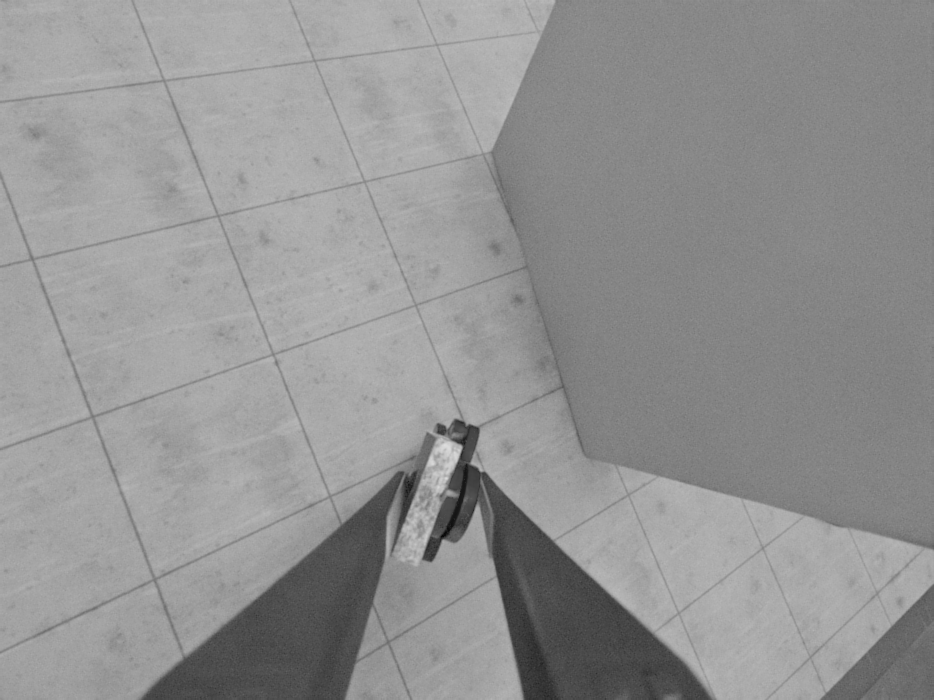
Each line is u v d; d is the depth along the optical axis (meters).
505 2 0.304
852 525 0.113
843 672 0.298
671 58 0.129
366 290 0.243
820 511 0.121
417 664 0.220
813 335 0.110
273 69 0.247
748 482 0.144
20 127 0.206
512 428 0.255
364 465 0.228
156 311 0.211
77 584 0.186
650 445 0.193
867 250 0.094
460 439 0.181
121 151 0.218
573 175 0.196
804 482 0.123
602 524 0.262
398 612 0.221
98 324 0.203
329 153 0.249
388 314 0.244
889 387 0.097
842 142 0.093
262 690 0.053
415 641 0.221
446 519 0.145
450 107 0.278
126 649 0.187
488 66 0.291
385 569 0.223
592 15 0.157
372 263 0.246
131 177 0.217
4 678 0.175
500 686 0.230
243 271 0.225
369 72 0.265
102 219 0.210
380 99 0.264
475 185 0.274
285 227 0.235
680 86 0.129
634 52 0.142
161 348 0.209
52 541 0.186
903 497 0.100
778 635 0.287
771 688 0.279
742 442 0.142
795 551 0.302
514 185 0.260
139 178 0.218
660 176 0.146
